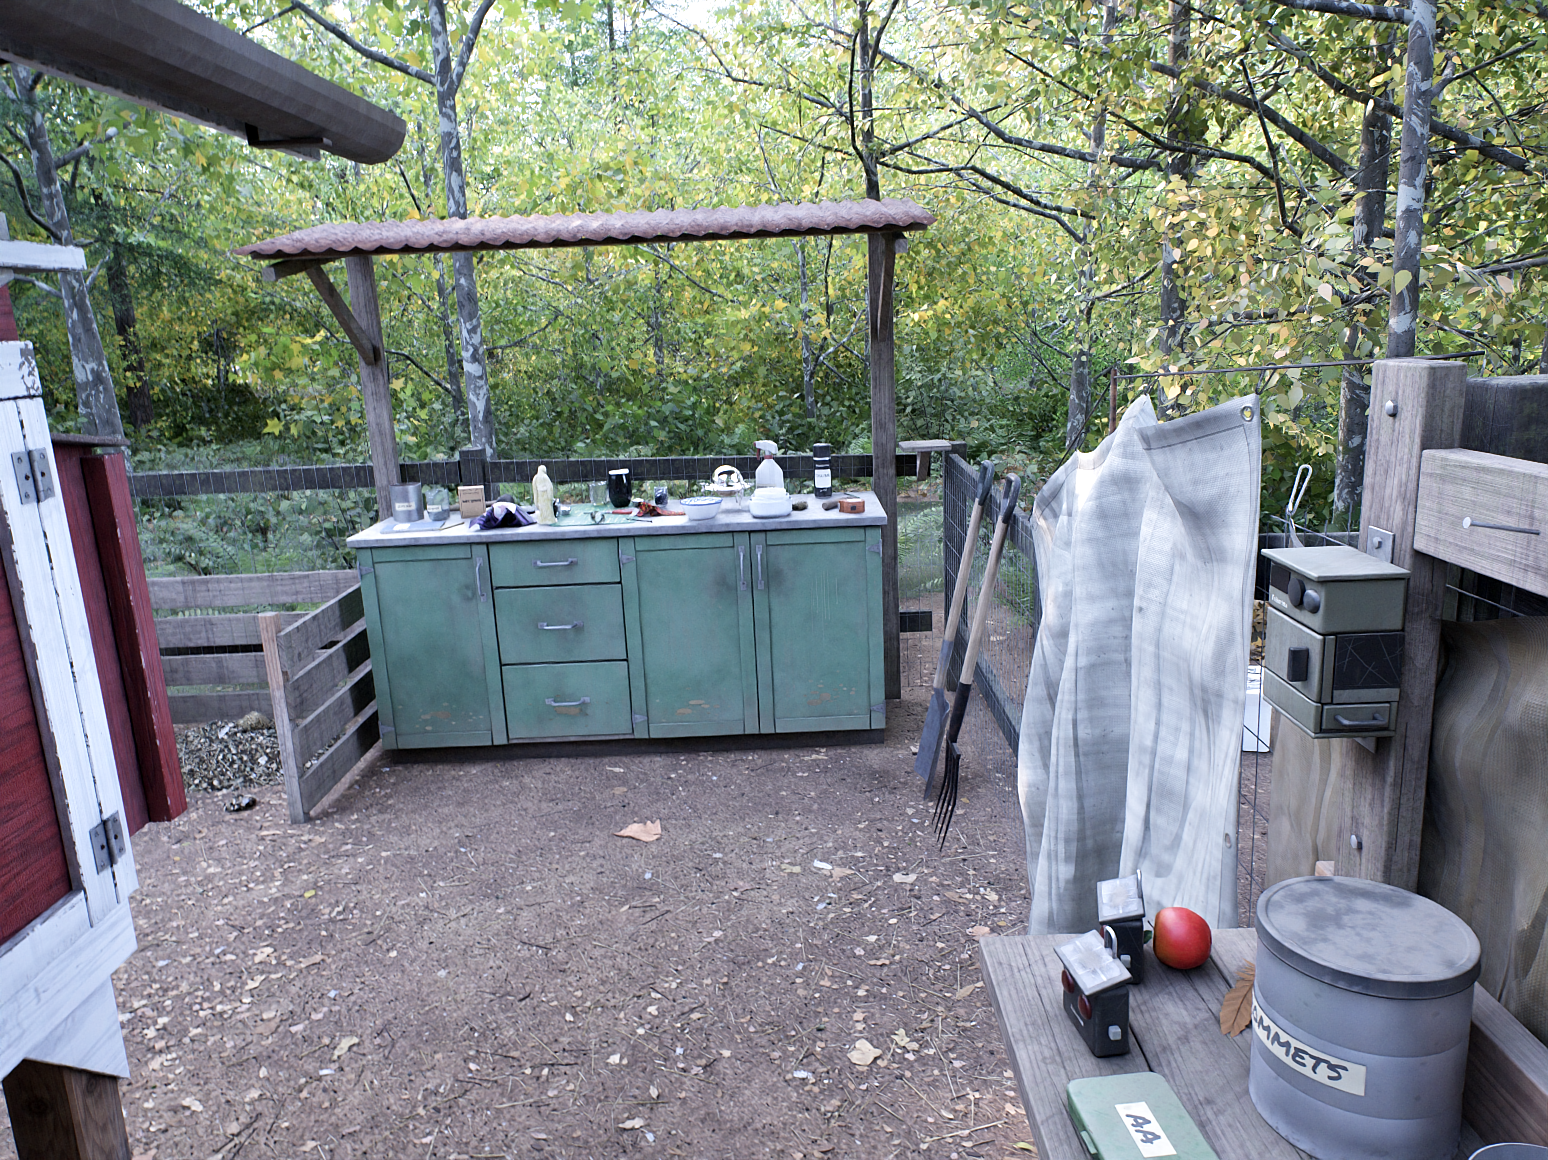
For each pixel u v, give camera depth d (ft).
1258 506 4.607
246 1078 7.745
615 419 32.740
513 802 12.009
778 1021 8.066
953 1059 7.576
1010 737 10.595
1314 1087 2.880
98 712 4.712
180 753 13.162
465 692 12.783
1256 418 4.601
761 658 12.659
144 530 24.225
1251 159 19.412
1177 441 5.064
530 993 8.550
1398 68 14.183
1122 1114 2.971
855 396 44.761
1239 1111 3.090
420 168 39.492
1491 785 3.118
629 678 12.780
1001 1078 7.367
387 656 12.684
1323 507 22.631
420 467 14.179
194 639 14.345
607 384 69.870
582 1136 7.025
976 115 22.472
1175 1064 3.287
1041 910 6.820
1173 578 5.643
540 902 9.872
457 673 12.730
